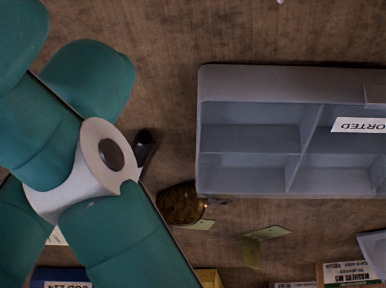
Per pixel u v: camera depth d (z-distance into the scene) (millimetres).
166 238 78
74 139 71
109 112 125
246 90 376
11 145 66
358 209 654
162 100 436
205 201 566
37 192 74
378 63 385
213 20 348
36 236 98
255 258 743
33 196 75
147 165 546
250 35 361
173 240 80
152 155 525
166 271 74
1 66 61
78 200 73
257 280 988
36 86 69
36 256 99
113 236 72
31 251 96
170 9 338
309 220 689
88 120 75
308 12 338
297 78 382
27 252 95
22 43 63
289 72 385
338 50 373
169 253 76
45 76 121
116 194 73
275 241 770
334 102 373
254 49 374
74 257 865
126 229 73
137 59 387
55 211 75
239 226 711
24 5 65
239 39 365
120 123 470
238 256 841
